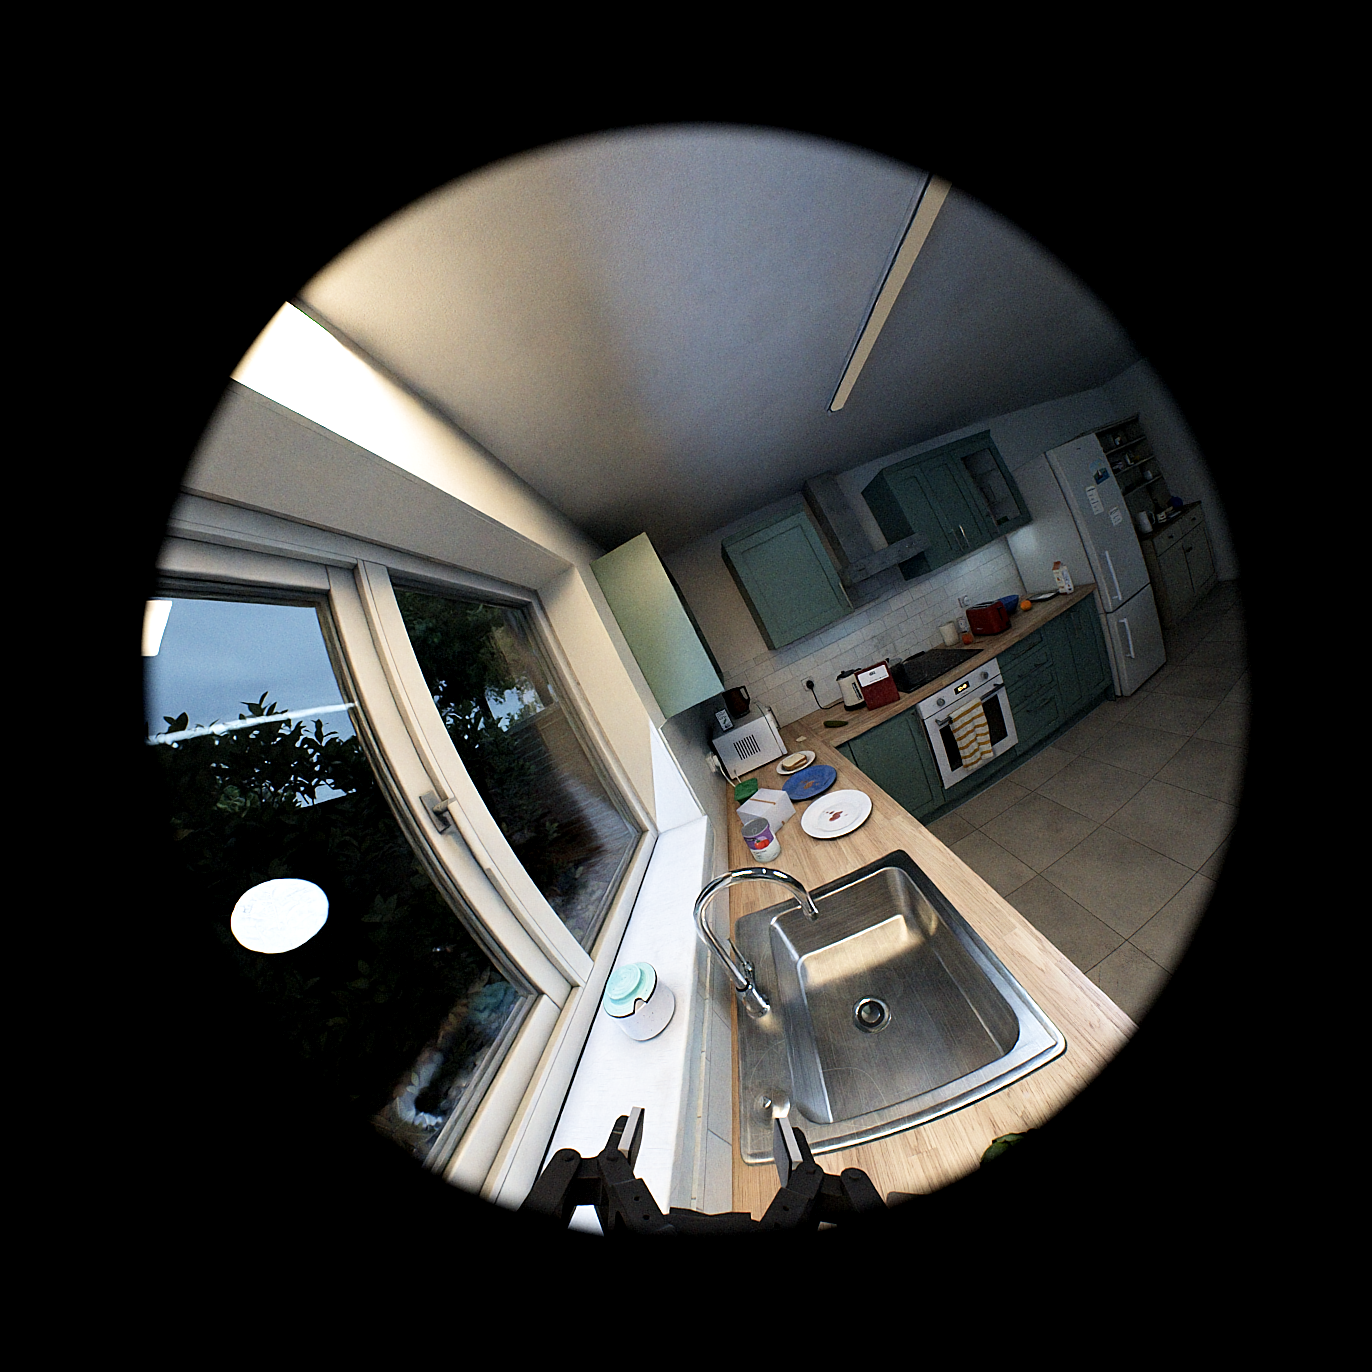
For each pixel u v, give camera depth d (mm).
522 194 215
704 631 2186
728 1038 440
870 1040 431
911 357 929
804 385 962
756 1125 284
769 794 1176
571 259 344
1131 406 1461
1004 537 1935
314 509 302
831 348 800
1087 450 1203
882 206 342
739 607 2153
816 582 1789
